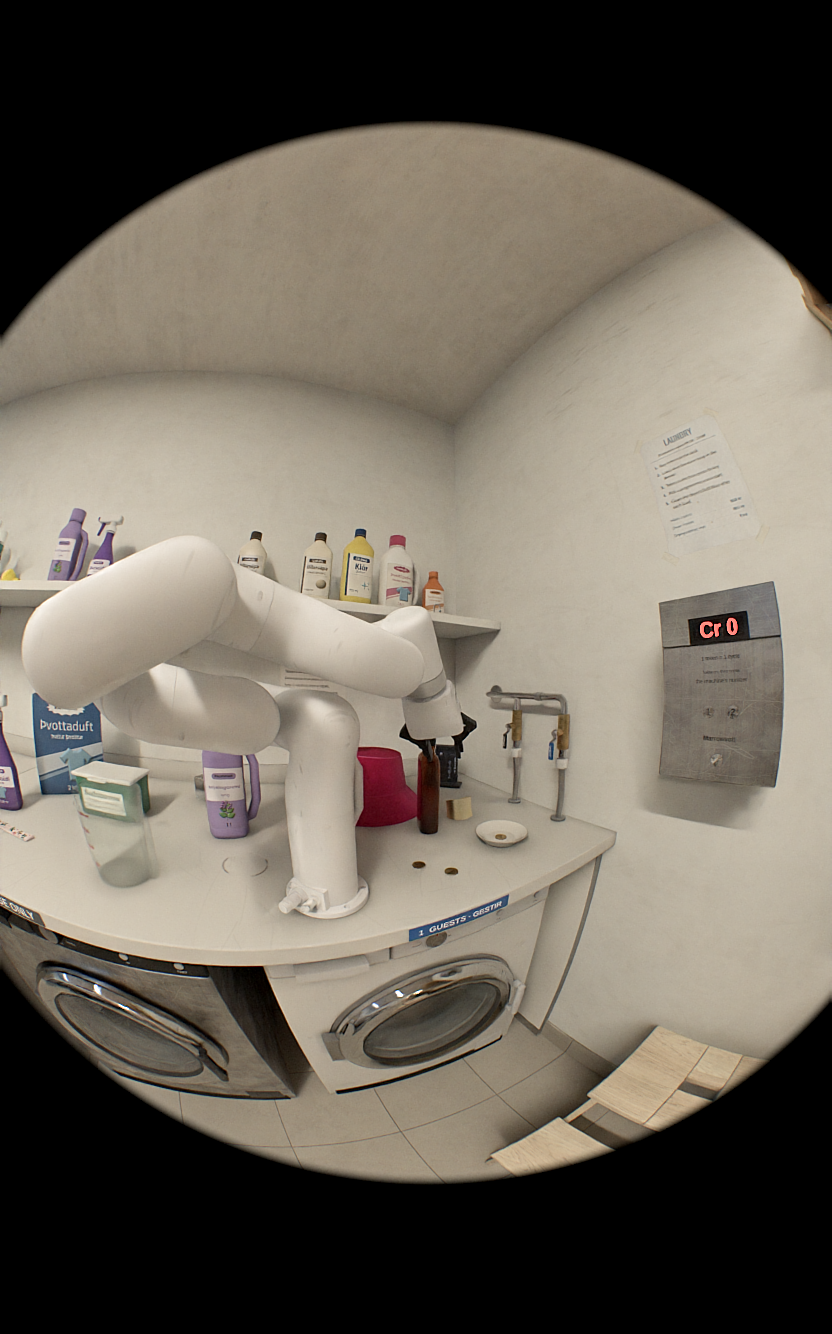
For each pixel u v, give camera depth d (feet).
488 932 1.539
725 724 1.000
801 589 0.825
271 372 2.874
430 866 1.550
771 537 0.958
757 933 0.586
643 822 1.599
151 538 2.334
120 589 0.459
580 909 1.762
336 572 3.308
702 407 1.148
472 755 3.453
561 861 1.503
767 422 0.764
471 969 1.328
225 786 1.571
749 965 0.491
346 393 3.469
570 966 1.688
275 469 3.012
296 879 1.106
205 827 1.593
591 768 2.071
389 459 3.714
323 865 1.087
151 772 2.159
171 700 0.745
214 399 2.587
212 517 2.673
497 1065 1.160
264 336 2.231
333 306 2.010
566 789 2.249
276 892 1.131
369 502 3.544
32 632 0.302
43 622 0.322
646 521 1.739
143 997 0.473
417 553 3.795
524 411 2.824
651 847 1.492
